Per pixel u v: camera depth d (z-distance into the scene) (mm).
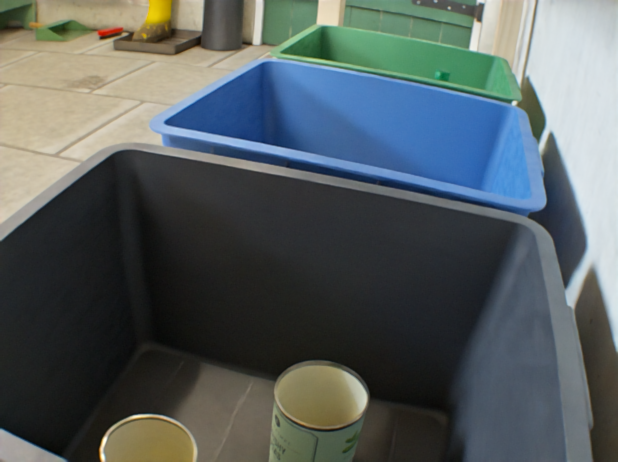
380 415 553
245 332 573
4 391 376
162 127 566
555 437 266
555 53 809
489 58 1092
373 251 500
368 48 1153
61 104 1633
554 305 355
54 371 446
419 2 2165
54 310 441
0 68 2005
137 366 581
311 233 508
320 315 542
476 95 827
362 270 511
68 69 1986
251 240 526
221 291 559
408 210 477
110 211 516
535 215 785
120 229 539
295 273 529
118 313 554
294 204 500
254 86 818
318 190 489
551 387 301
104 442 391
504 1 1062
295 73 839
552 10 870
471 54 1100
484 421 419
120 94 1738
